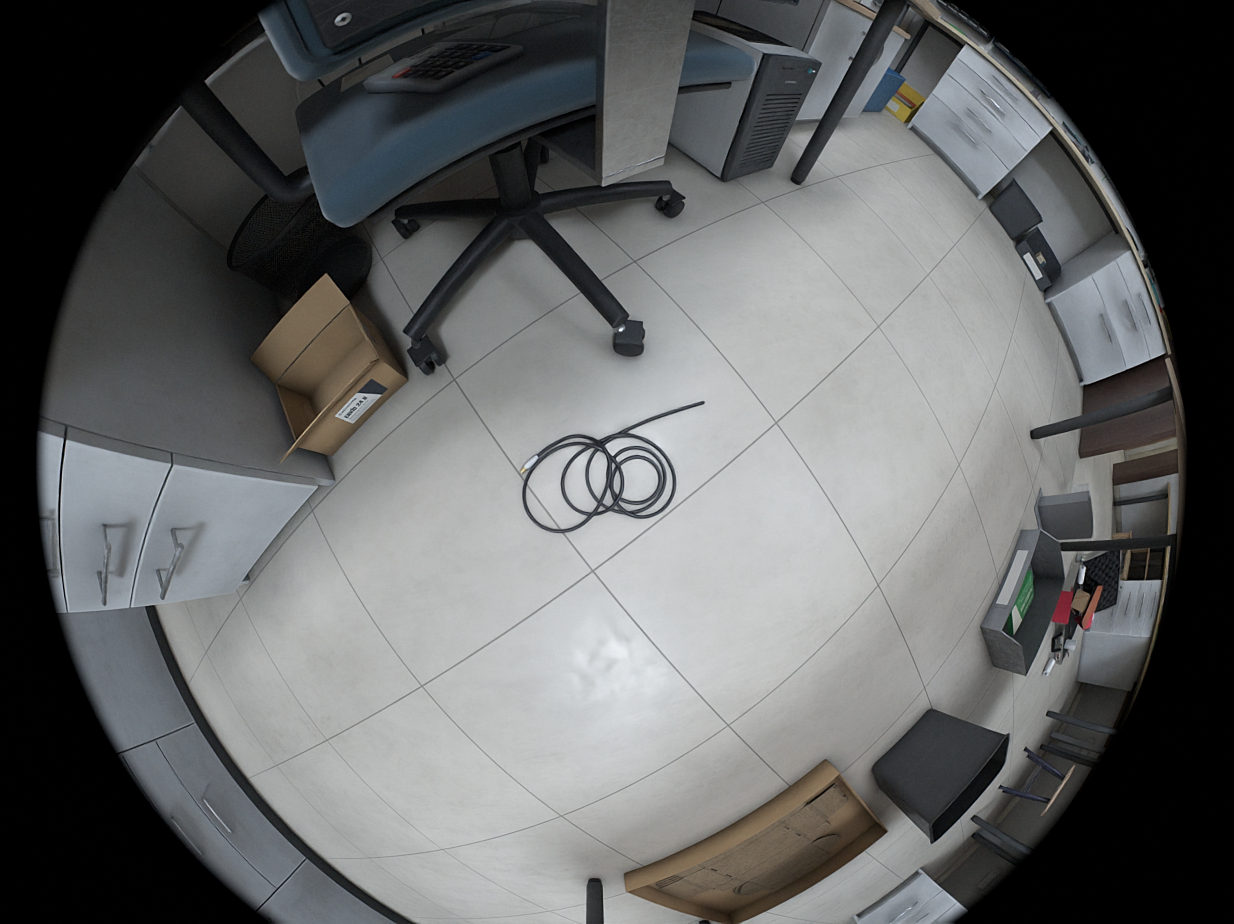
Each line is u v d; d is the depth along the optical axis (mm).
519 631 567
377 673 541
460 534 583
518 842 492
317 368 564
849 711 556
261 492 390
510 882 461
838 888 434
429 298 517
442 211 544
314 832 421
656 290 649
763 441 620
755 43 312
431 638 557
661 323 640
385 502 584
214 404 310
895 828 482
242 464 338
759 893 454
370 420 602
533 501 595
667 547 592
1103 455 724
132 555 158
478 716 541
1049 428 567
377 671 541
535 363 623
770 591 588
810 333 652
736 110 481
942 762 364
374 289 637
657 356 632
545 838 498
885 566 598
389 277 641
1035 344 730
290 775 462
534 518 588
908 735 528
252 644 520
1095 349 532
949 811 272
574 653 565
